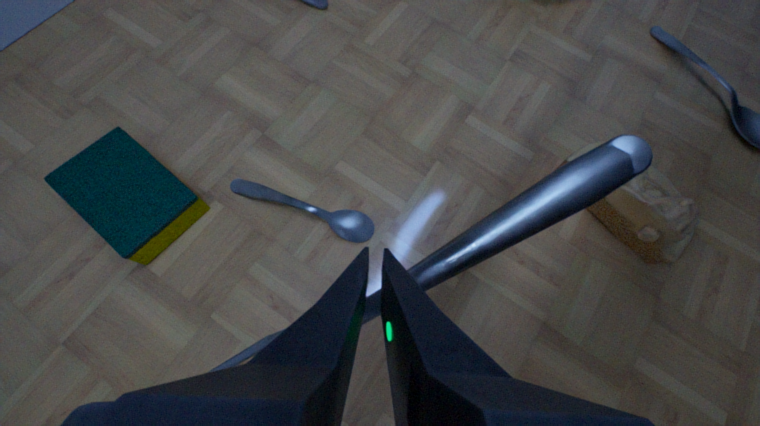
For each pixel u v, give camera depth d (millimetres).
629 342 278
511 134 336
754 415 266
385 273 99
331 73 347
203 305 267
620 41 385
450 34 373
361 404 252
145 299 266
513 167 324
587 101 355
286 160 312
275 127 322
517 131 338
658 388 268
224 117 322
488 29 379
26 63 328
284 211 296
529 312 281
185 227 281
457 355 65
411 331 71
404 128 331
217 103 327
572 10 396
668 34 383
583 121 346
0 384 242
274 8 370
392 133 328
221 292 271
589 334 278
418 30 372
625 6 403
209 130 317
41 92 319
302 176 308
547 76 362
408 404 72
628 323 283
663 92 365
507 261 294
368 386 256
